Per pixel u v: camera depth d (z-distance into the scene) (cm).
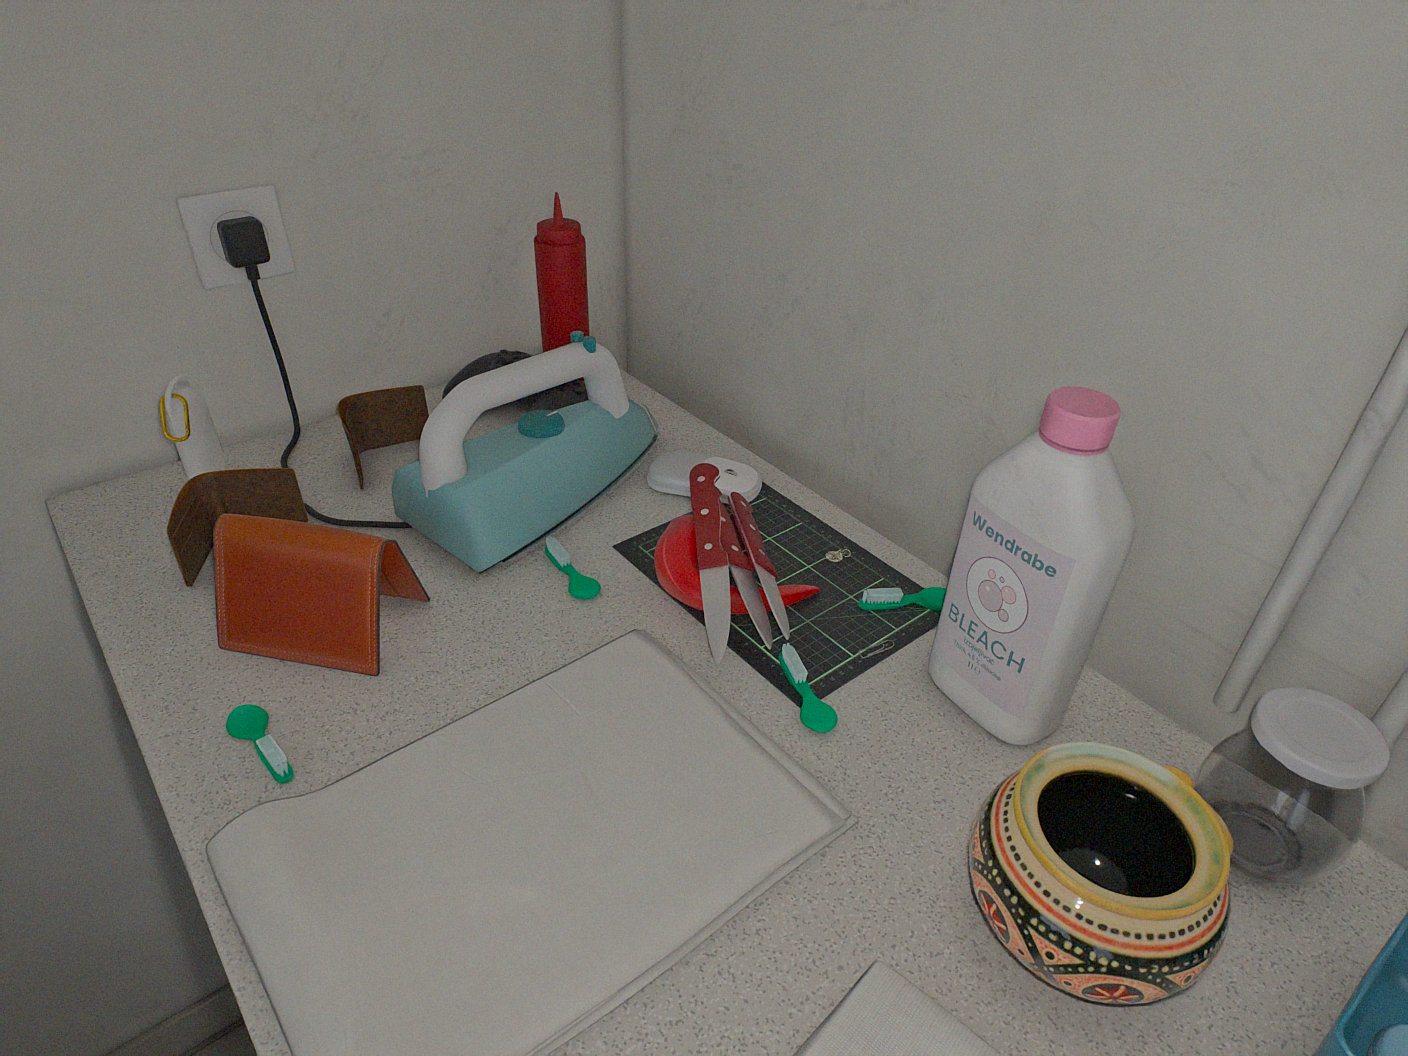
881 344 83.8
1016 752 61.5
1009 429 75.9
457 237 96.8
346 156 85.8
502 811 55.6
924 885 53.1
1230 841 49.9
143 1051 122.7
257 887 49.4
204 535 75.0
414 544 78.2
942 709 64.5
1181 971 42.7
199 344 85.4
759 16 81.4
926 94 70.9
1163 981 42.7
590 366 79.8
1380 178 50.4
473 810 55.6
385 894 50.5
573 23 93.6
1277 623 61.9
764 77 83.5
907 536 90.1
